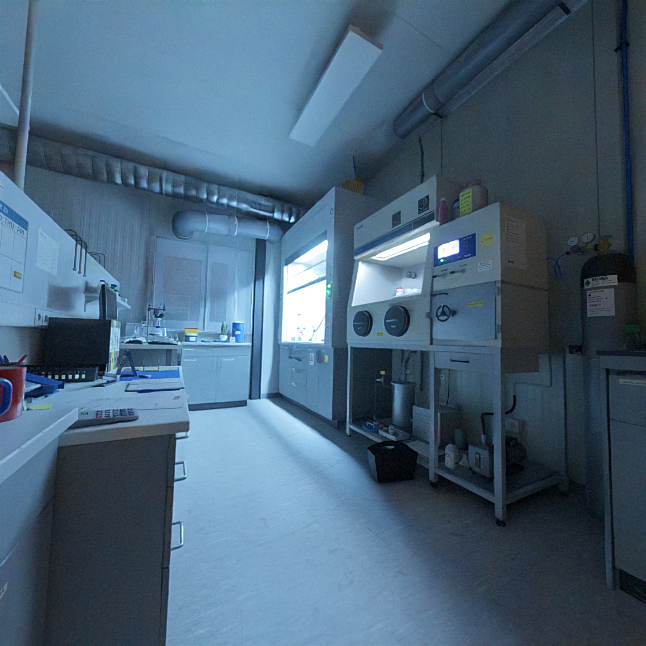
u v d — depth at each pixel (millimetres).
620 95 1721
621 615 1011
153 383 1288
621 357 1120
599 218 1797
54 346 1583
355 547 1313
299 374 3864
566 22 2005
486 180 2482
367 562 1226
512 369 1651
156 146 3534
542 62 2130
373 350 3312
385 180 3732
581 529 1482
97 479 659
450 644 900
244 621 957
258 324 4525
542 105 2117
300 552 1274
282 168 3926
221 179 4234
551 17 2045
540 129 2121
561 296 1956
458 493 1809
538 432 2040
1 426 486
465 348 1721
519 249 1658
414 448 2189
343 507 1627
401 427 2698
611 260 1560
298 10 2039
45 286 1674
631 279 1528
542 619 989
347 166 3846
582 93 1905
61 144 3199
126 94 2784
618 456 1113
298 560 1228
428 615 994
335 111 2646
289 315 4622
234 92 2732
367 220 2766
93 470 656
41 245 1598
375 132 3209
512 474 1797
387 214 2500
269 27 2155
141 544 693
